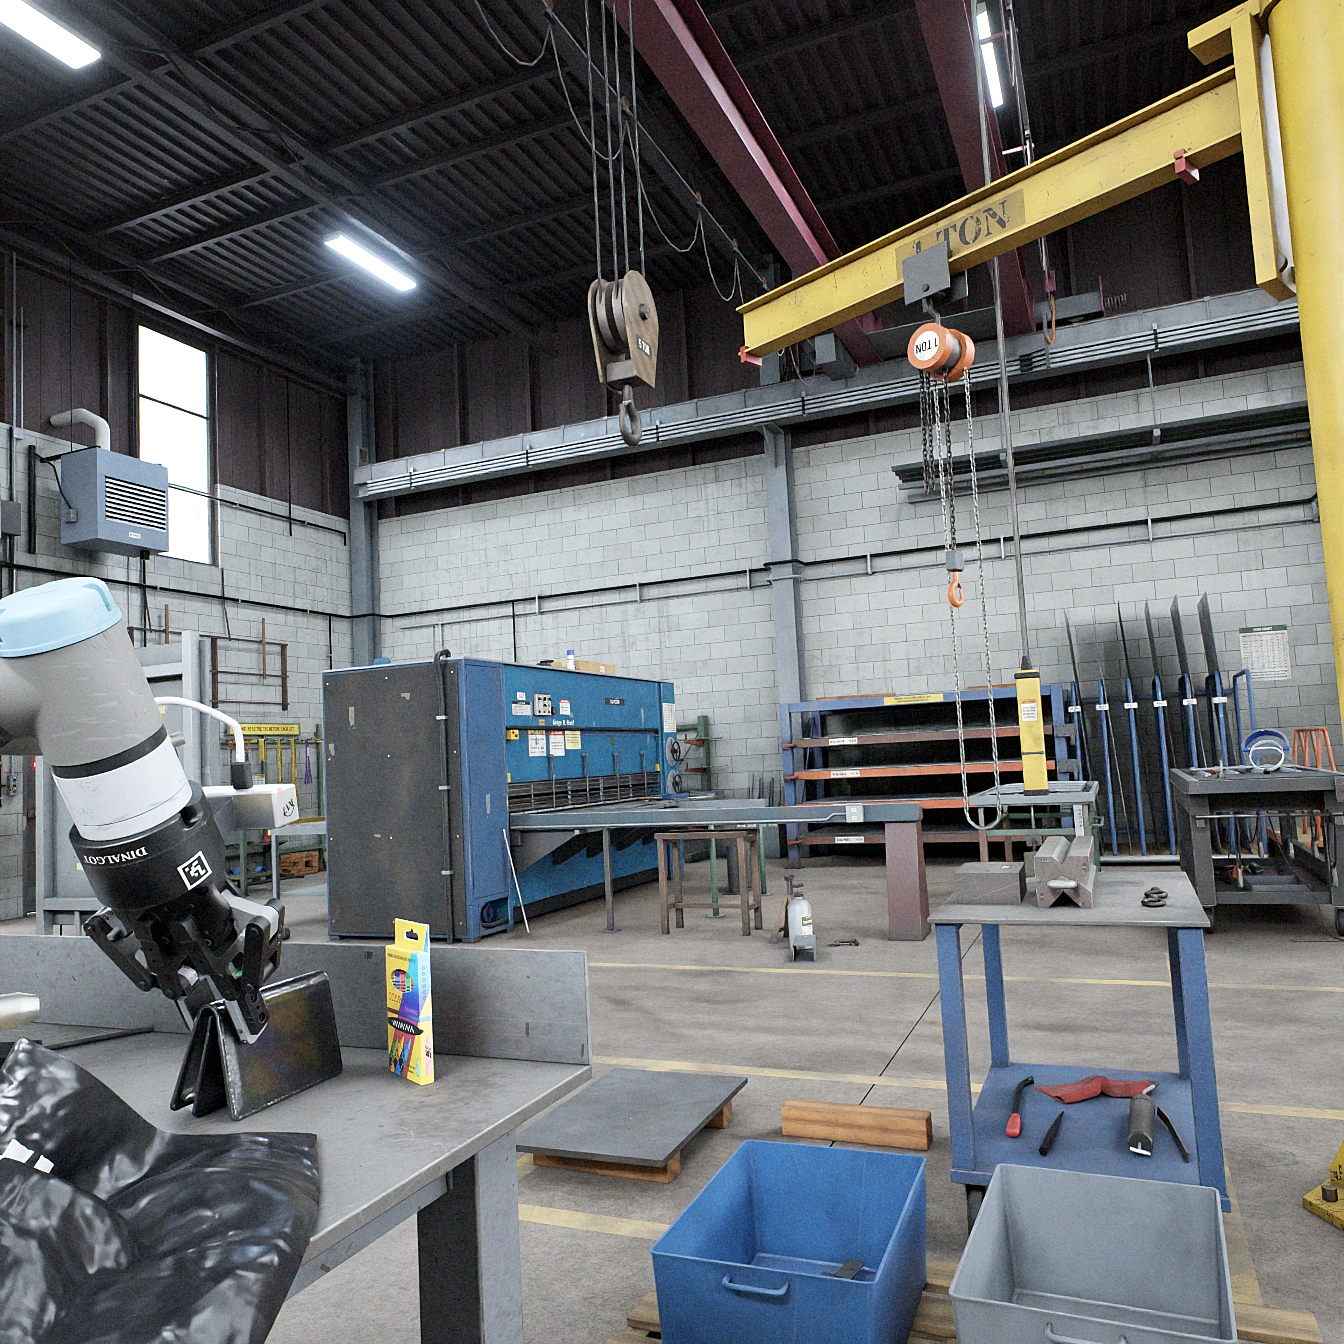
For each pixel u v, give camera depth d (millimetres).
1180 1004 3032
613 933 7387
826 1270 2163
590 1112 3297
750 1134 3329
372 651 15013
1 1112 484
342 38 8624
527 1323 2268
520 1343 700
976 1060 3984
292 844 13549
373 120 9661
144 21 8262
